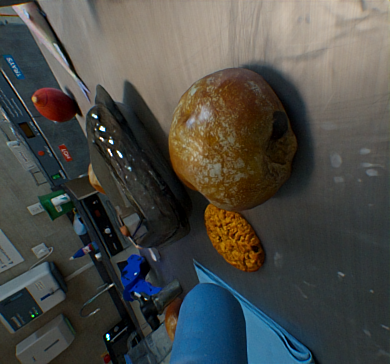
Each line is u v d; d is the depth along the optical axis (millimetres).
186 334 79
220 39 172
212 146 140
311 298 218
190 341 76
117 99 373
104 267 2738
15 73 1467
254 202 161
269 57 149
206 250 360
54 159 1638
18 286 2170
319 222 173
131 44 269
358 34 115
